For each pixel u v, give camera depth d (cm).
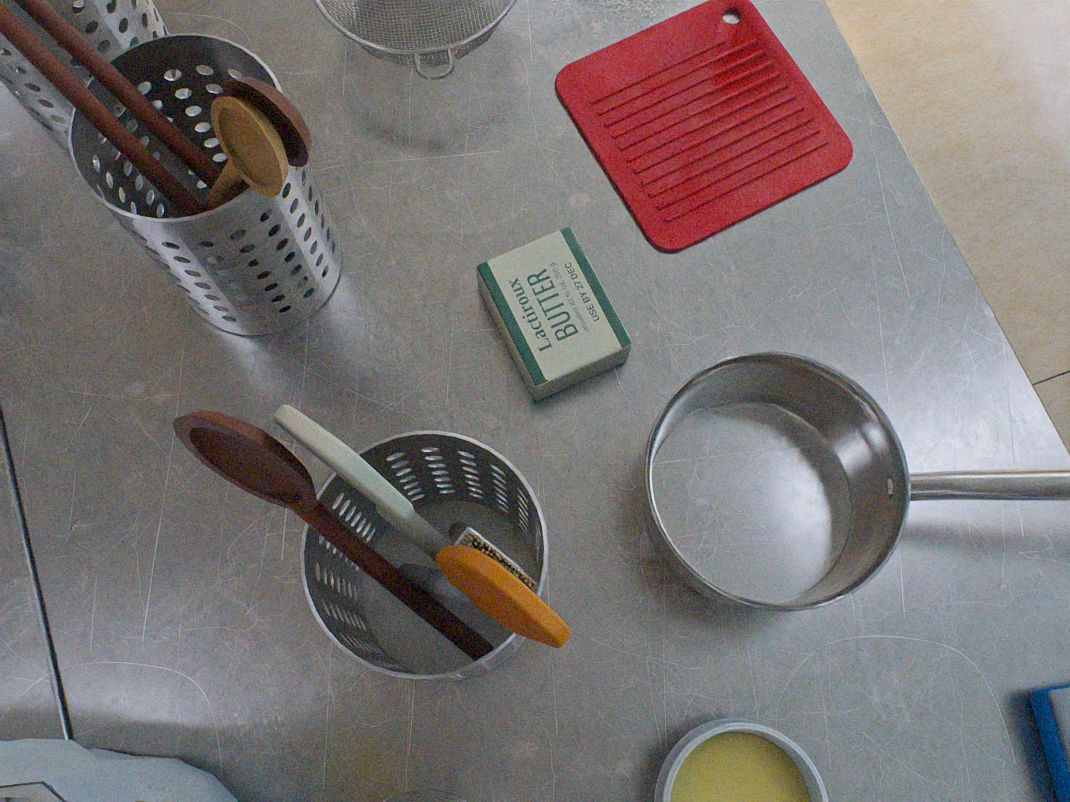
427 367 69.3
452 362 69.4
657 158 73.8
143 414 68.1
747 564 64.9
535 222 72.7
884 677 63.4
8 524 65.7
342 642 47.1
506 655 57.4
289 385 68.8
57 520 65.9
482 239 72.3
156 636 63.7
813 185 73.8
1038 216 168.0
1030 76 176.2
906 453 67.8
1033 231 167.1
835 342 70.1
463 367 69.3
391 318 70.4
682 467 66.8
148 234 54.9
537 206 73.1
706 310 70.8
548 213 72.9
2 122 74.8
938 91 175.1
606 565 65.3
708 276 71.5
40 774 46.6
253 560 65.2
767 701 62.9
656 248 72.2
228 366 69.2
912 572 65.4
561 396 68.7
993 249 166.1
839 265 71.9
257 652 63.5
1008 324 162.1
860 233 72.7
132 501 66.3
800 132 74.6
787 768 57.8
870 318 70.7
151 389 68.6
